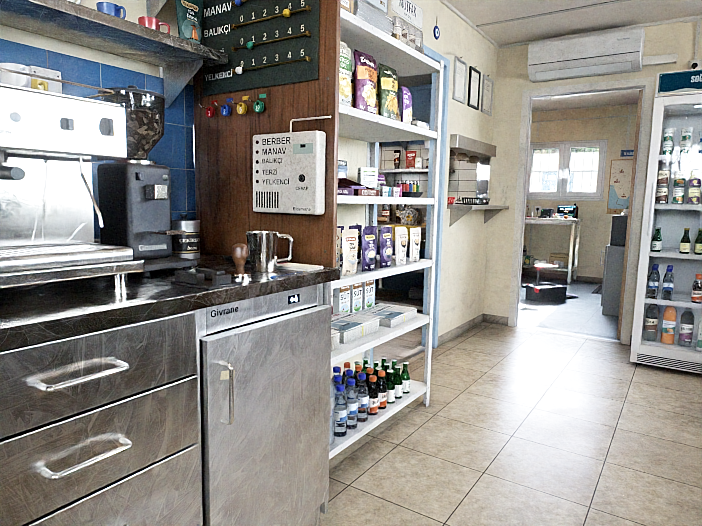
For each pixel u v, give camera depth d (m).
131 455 0.985
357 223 2.749
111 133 1.081
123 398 0.969
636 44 3.612
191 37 1.591
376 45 2.103
